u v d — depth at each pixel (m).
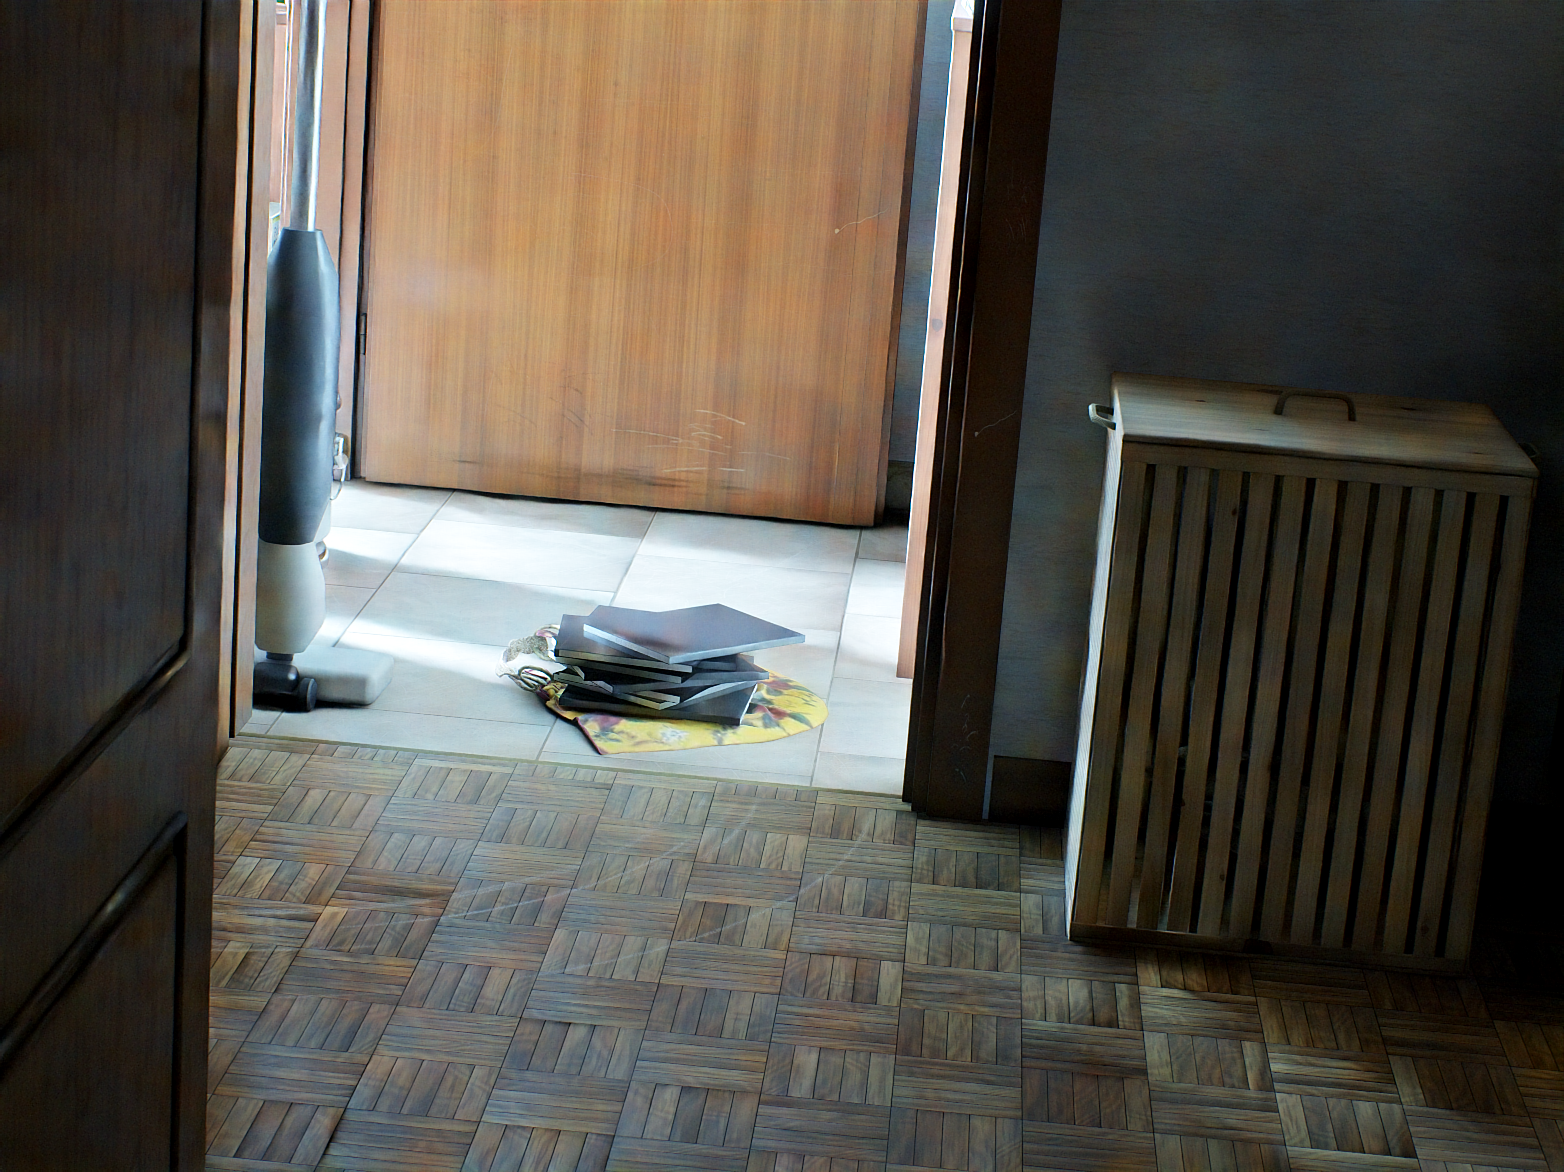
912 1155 2.756
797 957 3.191
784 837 3.543
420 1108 2.772
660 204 4.875
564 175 4.874
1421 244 3.454
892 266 4.874
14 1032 1.201
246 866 3.322
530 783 3.658
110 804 1.331
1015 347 3.501
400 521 4.817
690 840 3.509
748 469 4.973
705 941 3.214
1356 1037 3.097
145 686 1.371
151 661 1.359
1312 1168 2.792
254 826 3.444
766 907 3.325
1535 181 3.427
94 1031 1.319
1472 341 3.477
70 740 1.241
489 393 4.971
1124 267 3.484
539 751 3.780
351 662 3.907
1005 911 3.366
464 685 4.015
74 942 1.290
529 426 4.981
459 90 4.852
